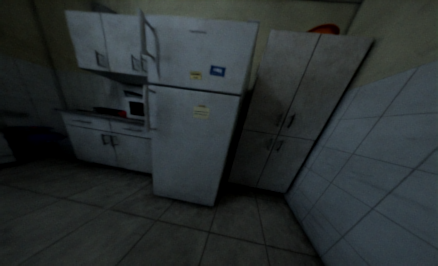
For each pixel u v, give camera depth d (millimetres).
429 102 356
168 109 544
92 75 1190
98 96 1268
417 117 372
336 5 780
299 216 776
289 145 827
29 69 1089
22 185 723
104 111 1017
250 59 434
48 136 1088
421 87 382
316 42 604
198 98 506
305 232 689
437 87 349
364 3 730
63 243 463
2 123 1035
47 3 1005
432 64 372
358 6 768
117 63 823
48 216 559
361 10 739
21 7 980
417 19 442
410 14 469
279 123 740
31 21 1037
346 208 504
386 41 533
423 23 422
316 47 611
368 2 701
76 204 647
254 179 977
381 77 511
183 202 787
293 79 677
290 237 644
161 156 653
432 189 309
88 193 739
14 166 896
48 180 801
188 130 570
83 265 409
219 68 452
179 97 516
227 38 414
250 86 1031
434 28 390
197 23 410
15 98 1062
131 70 828
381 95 492
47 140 1072
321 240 576
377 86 517
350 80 672
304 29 845
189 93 504
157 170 696
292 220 774
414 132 369
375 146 462
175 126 572
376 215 403
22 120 1125
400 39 480
